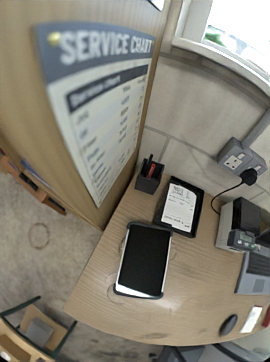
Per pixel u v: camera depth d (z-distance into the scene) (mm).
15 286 523
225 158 285
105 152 187
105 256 313
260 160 236
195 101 250
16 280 563
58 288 659
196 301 247
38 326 271
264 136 207
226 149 281
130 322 204
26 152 64
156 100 294
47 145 81
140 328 193
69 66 57
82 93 85
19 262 675
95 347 365
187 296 259
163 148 423
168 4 77
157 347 411
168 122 333
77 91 79
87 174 162
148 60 155
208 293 260
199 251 344
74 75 66
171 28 132
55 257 805
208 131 295
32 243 813
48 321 365
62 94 68
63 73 57
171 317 217
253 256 309
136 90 180
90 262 297
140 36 96
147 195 434
